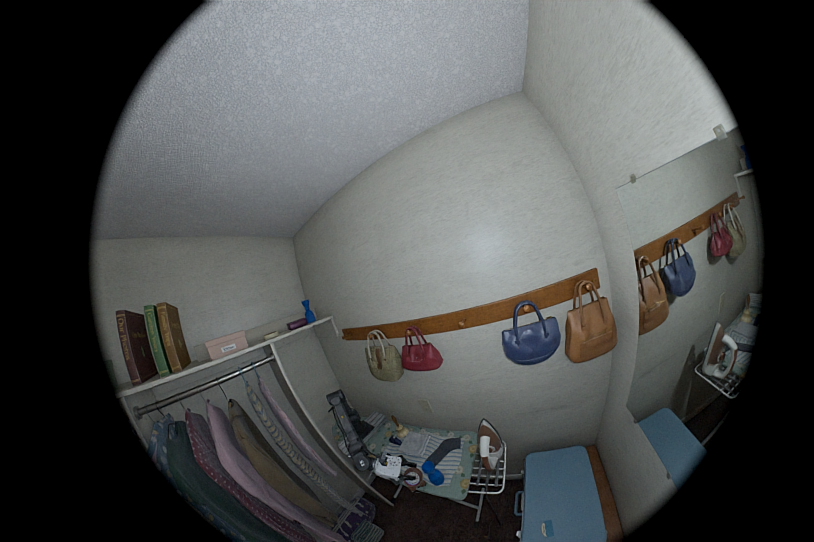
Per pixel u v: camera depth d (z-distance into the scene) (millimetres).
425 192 647
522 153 487
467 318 602
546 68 240
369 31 168
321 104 331
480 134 537
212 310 448
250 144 302
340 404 554
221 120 161
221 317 489
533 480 291
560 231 466
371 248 772
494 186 543
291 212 815
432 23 175
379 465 352
